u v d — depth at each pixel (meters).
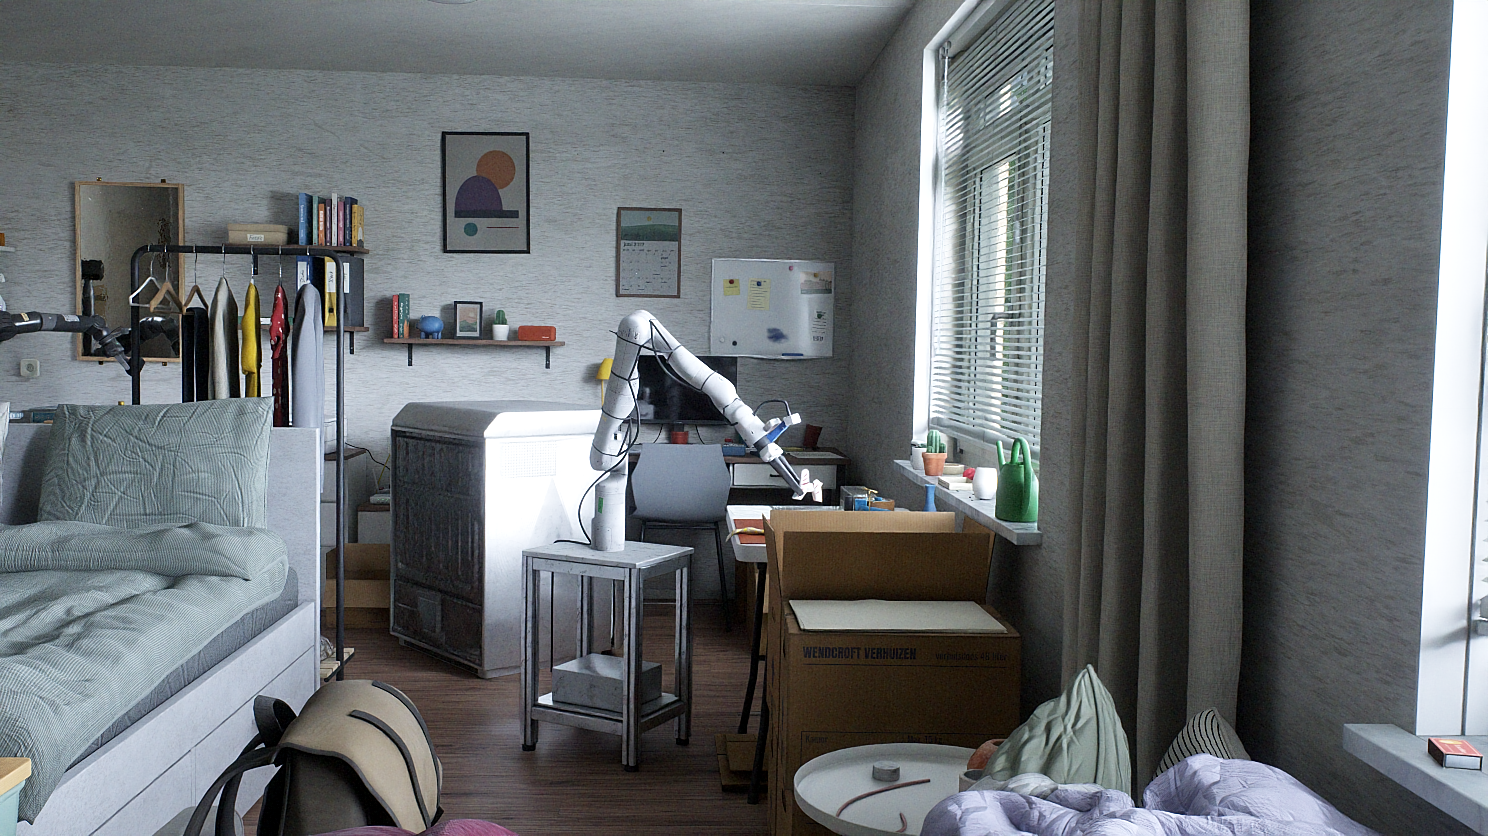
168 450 3.738
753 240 6.228
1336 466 1.630
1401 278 1.491
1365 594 1.557
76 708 2.256
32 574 3.213
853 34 5.152
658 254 6.193
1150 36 1.968
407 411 5.217
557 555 3.885
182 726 2.929
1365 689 1.554
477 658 4.798
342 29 5.241
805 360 6.276
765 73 5.949
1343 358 1.618
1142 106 1.972
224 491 3.742
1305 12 1.732
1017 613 3.131
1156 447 1.892
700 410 6.140
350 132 6.104
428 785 1.602
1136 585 2.036
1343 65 1.630
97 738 2.579
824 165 6.223
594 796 3.599
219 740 3.170
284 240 5.980
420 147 6.124
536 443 4.838
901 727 2.710
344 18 5.054
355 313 5.989
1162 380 1.885
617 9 4.828
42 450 3.918
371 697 1.598
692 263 6.221
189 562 3.273
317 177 6.109
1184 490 1.925
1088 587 2.140
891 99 5.147
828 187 6.231
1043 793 1.553
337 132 6.101
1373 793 1.533
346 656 4.457
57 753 2.113
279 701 1.606
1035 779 1.587
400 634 5.280
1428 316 1.436
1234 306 1.759
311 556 3.977
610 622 5.106
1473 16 1.400
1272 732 1.792
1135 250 1.990
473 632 4.857
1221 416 1.766
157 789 2.793
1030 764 1.674
